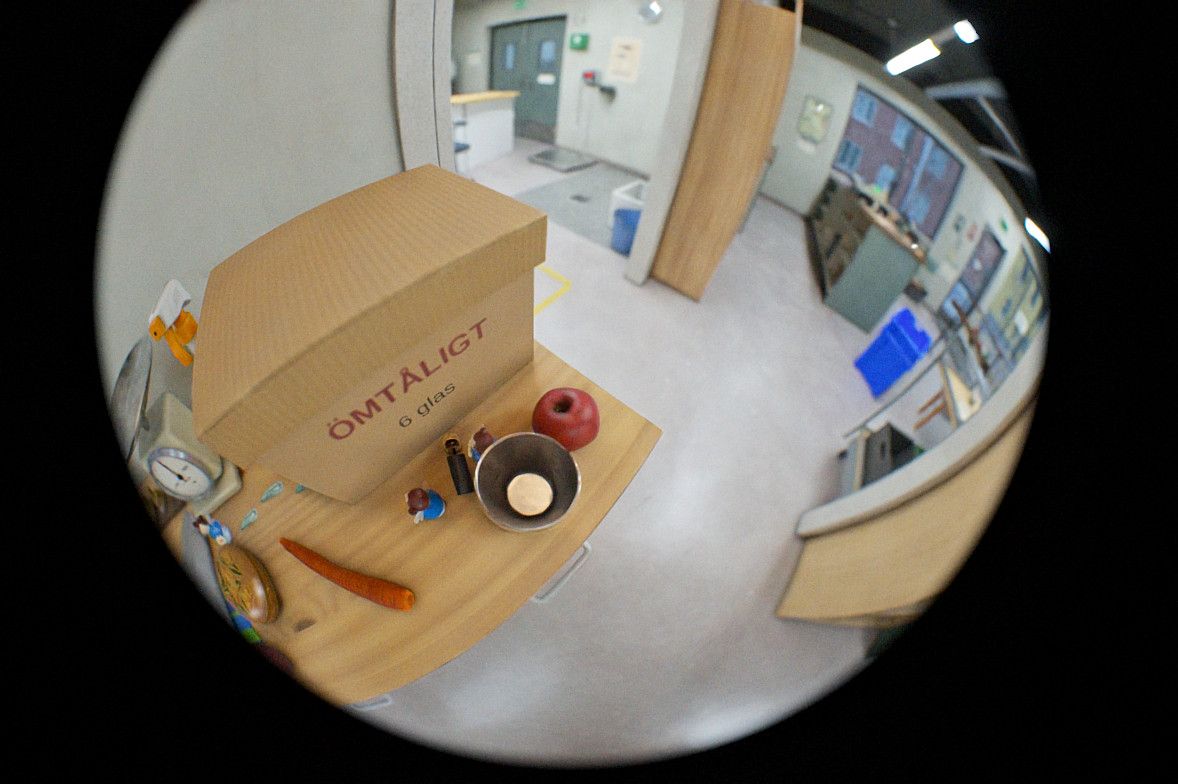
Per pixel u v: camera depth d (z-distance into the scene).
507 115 3.529
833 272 2.188
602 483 0.250
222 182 0.144
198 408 0.052
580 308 1.646
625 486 0.249
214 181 0.133
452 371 0.233
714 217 1.454
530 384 0.331
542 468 0.238
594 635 0.478
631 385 1.294
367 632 0.079
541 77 3.841
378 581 0.123
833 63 2.056
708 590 0.586
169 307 0.073
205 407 0.056
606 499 0.237
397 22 0.214
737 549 0.703
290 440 0.111
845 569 0.330
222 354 0.082
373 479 0.198
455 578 0.158
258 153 0.174
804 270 2.353
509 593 0.156
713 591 0.579
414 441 0.230
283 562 0.093
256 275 0.134
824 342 1.603
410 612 0.116
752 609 0.473
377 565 0.144
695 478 0.959
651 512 0.856
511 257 0.215
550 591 0.206
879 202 1.578
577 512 0.225
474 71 4.338
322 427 0.134
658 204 1.481
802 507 0.787
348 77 0.222
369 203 0.222
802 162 3.247
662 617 0.522
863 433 0.798
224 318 0.099
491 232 0.196
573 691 0.267
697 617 0.501
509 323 0.272
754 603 0.493
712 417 1.179
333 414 0.140
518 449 0.214
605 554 0.730
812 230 3.341
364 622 0.087
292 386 0.103
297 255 0.157
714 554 0.702
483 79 4.343
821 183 3.179
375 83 0.257
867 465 0.663
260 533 0.101
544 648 0.426
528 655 0.395
